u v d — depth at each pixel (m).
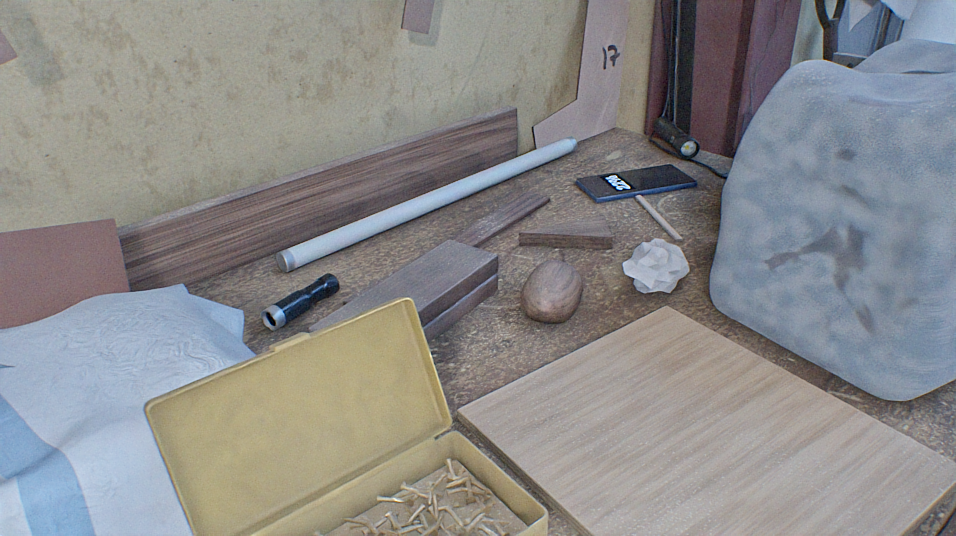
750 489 0.545
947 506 0.539
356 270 0.883
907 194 0.583
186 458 0.477
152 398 0.465
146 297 0.621
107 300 0.614
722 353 0.691
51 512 0.428
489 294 0.817
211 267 0.876
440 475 0.562
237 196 0.868
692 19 1.262
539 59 1.201
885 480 0.547
